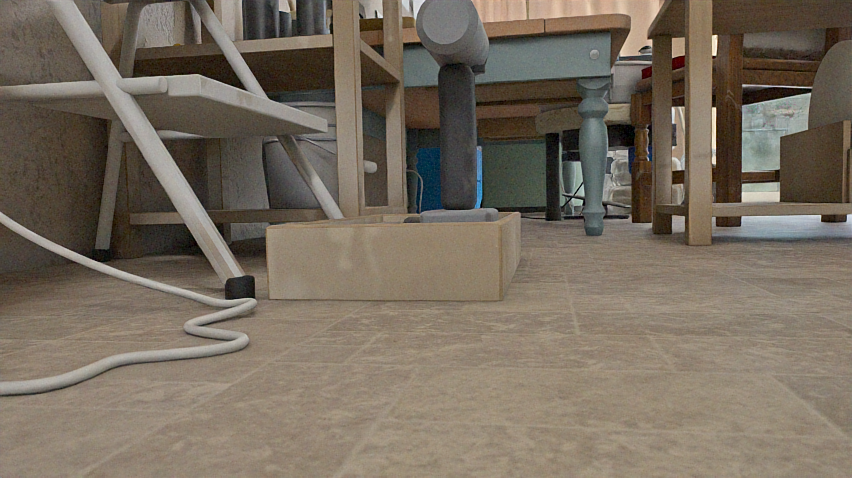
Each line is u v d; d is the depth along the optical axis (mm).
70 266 1016
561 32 1418
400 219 1003
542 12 5058
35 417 282
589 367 342
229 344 395
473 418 267
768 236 1323
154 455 236
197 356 383
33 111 996
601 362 352
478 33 622
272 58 1120
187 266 969
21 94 640
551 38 1439
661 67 1460
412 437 247
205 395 309
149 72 1212
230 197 1613
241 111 740
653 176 1494
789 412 265
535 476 210
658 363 347
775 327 432
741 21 1362
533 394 298
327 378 333
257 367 360
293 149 1009
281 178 1189
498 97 1882
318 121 953
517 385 313
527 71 1453
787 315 473
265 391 313
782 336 405
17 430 266
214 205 1463
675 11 1276
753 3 1235
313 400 297
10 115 953
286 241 603
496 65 1465
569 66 1436
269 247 606
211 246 610
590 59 1427
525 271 799
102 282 787
